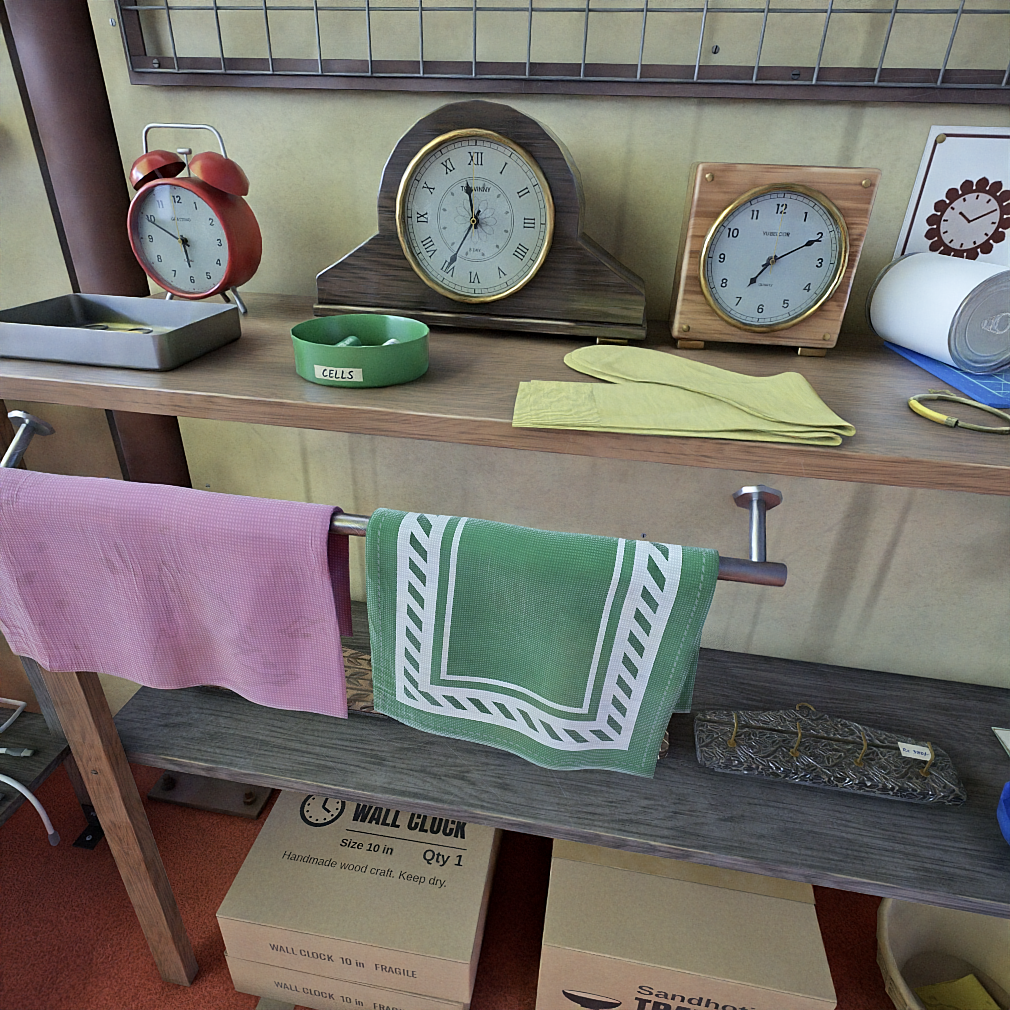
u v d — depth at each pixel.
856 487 0.736
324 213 0.698
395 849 0.860
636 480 0.778
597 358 0.531
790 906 0.791
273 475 0.863
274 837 0.870
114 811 0.708
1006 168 0.578
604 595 0.398
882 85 0.553
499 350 0.562
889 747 0.696
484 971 0.899
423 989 0.786
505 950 0.923
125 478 0.913
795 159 0.604
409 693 0.465
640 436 0.405
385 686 0.473
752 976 0.721
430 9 0.583
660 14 0.572
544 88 0.598
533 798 0.657
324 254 0.718
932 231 0.609
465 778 0.676
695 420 0.411
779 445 0.394
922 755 0.687
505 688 0.452
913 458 0.383
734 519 0.779
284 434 0.832
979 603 0.775
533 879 1.015
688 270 0.552
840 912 0.985
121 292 0.764
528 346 0.576
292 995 0.846
